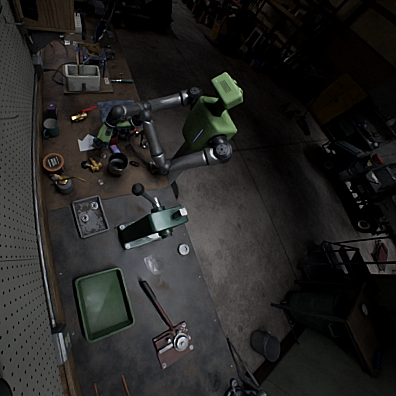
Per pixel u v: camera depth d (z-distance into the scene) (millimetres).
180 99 1073
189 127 1094
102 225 874
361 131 4672
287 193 3011
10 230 380
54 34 858
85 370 577
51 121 944
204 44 4820
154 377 640
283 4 5189
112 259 820
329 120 5241
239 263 2038
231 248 2094
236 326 1671
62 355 448
